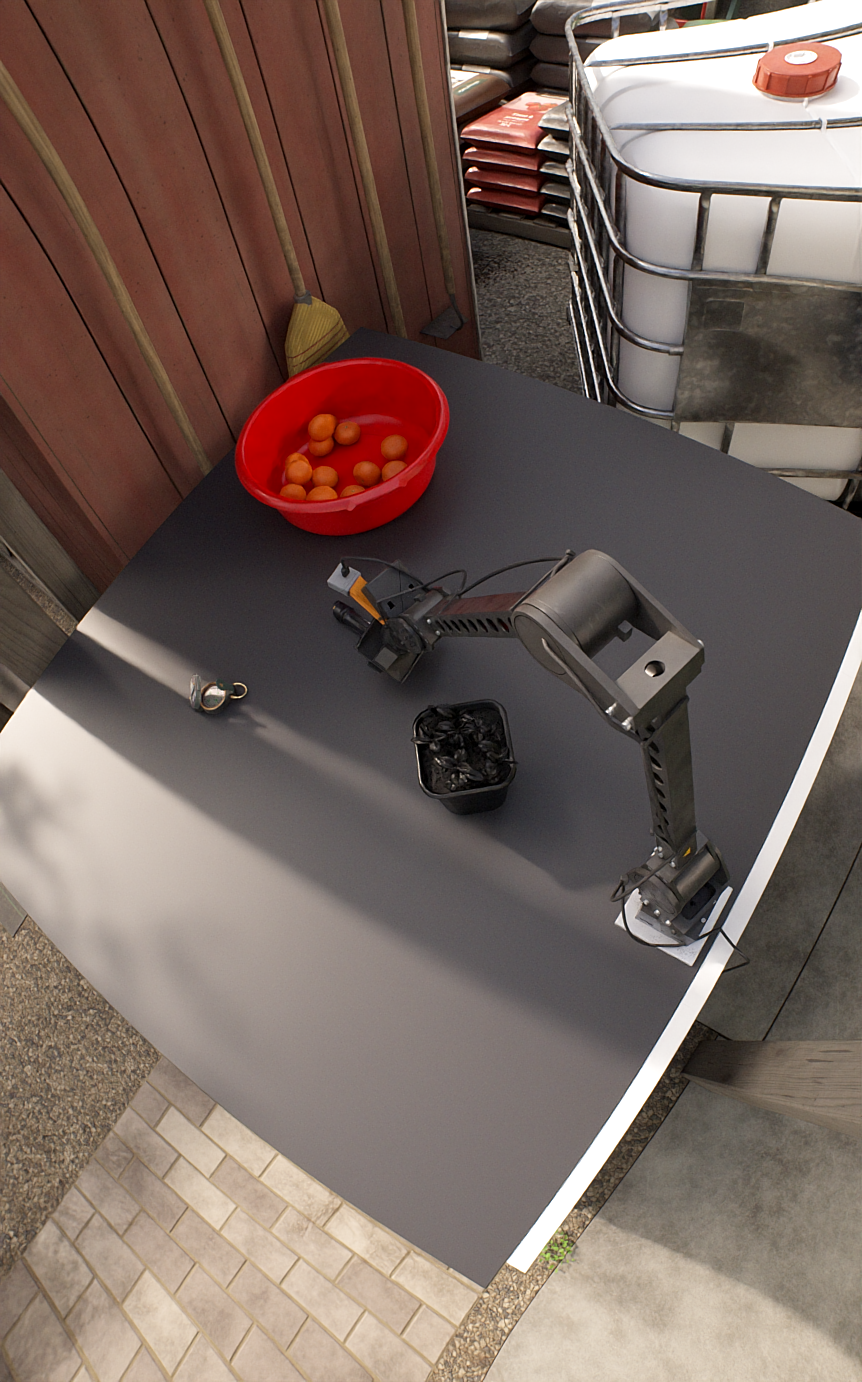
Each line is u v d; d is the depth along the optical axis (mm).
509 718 1117
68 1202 1452
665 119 1298
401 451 1336
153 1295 1354
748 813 1019
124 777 1133
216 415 1560
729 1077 1118
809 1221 1320
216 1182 1471
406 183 1597
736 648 1133
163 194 1077
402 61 1323
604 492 1288
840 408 1580
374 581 989
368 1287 1342
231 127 1102
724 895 962
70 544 1846
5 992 1713
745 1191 1373
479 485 1320
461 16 2561
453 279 1881
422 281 1910
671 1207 1379
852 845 1709
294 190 1331
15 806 1128
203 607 1263
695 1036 1559
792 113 1284
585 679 561
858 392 1523
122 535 1498
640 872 820
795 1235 1311
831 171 1153
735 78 1392
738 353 1460
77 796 1126
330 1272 1362
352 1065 916
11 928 1796
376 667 1111
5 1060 1625
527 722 1112
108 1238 1412
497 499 1301
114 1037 1651
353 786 1093
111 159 964
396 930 995
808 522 1227
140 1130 1534
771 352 1446
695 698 1103
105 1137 1528
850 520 1223
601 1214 1390
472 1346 1273
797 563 1192
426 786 936
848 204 1143
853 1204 1323
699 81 1398
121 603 1291
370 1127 876
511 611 612
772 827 1009
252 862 1055
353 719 1140
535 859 1022
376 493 1155
